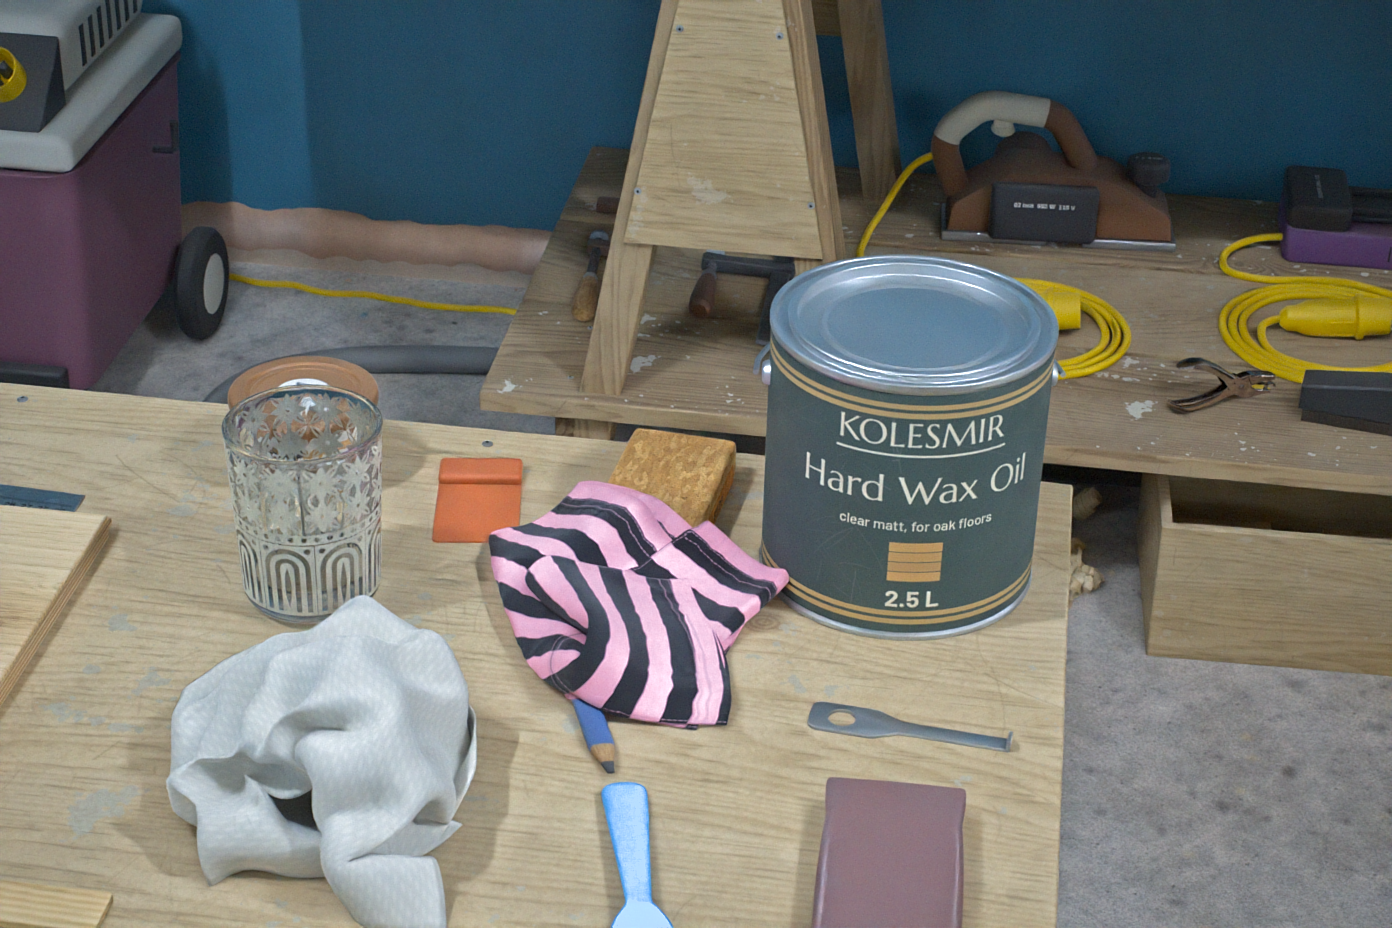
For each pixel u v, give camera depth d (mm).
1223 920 2404
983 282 1413
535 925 1177
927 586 1369
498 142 3414
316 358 1534
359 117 3426
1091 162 3054
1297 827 2529
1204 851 2492
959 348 1354
